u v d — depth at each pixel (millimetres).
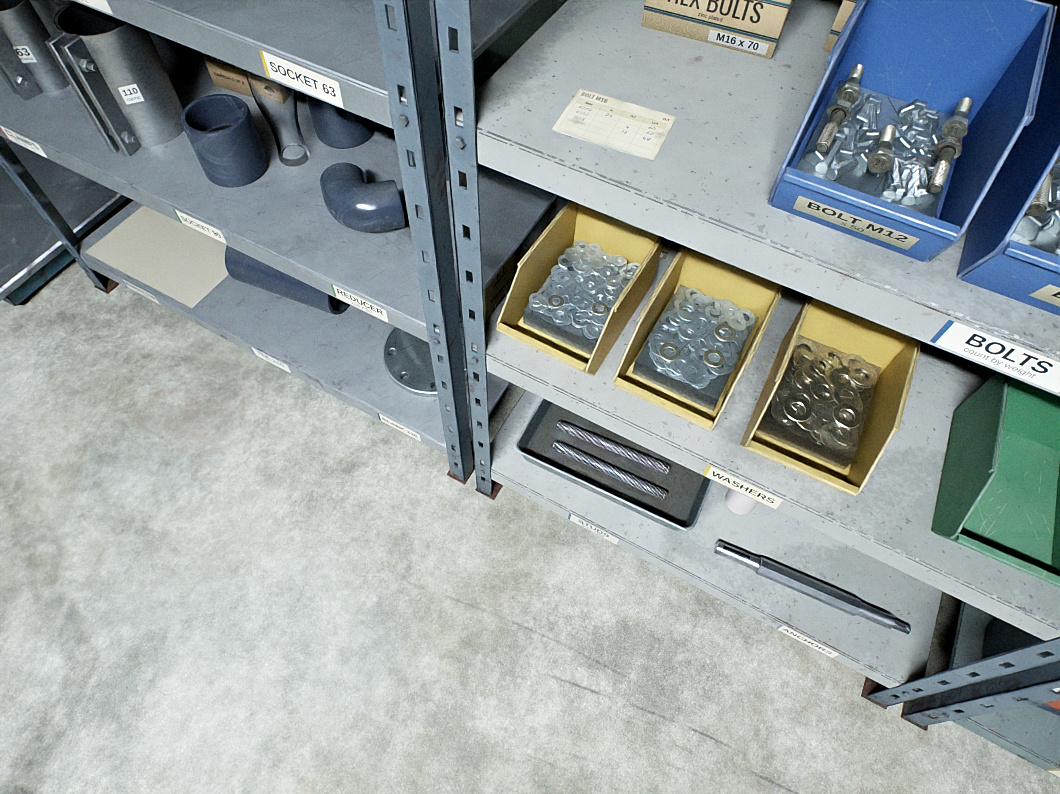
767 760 1167
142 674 1208
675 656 1253
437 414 1364
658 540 1237
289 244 1072
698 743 1177
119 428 1470
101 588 1286
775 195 575
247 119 1074
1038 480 885
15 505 1369
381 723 1178
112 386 1526
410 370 1396
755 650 1264
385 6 587
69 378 1534
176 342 1596
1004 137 503
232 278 1538
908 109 642
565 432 1340
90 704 1180
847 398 898
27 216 1662
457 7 551
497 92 677
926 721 1175
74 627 1247
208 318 1475
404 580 1313
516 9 759
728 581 1200
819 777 1155
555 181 644
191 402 1510
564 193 651
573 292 977
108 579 1296
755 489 882
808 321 944
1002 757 1181
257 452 1449
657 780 1145
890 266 566
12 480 1398
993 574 819
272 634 1252
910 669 1130
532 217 1121
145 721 1168
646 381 949
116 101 1108
